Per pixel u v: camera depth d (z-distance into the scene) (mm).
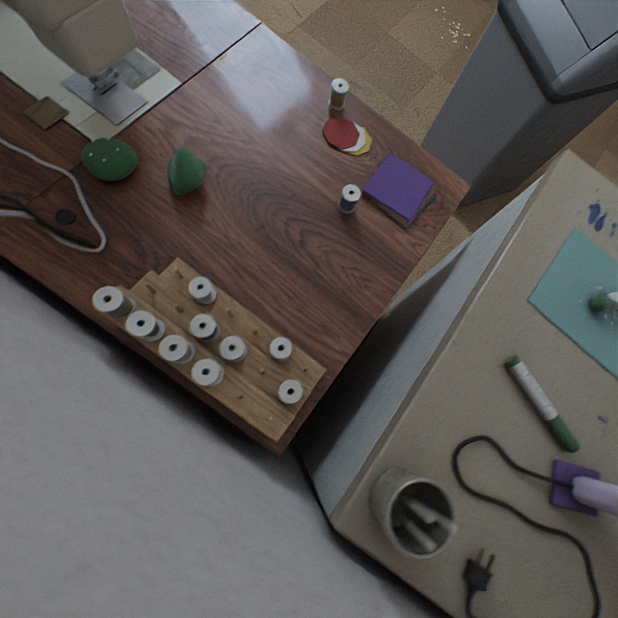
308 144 642
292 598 206
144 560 149
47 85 564
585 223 525
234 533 232
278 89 656
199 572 167
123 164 526
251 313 538
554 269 491
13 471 146
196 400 630
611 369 471
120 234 536
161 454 272
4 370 224
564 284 488
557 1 941
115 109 576
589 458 436
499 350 445
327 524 438
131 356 586
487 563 381
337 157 648
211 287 492
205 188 581
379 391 572
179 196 569
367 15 1736
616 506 362
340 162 647
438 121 1439
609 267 512
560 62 949
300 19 1643
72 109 563
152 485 215
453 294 571
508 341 451
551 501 408
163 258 541
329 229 611
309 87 672
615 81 1030
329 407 930
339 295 586
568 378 457
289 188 613
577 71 932
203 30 651
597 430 448
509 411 428
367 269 608
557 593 390
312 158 637
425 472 390
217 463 354
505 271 475
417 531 348
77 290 505
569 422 442
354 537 360
